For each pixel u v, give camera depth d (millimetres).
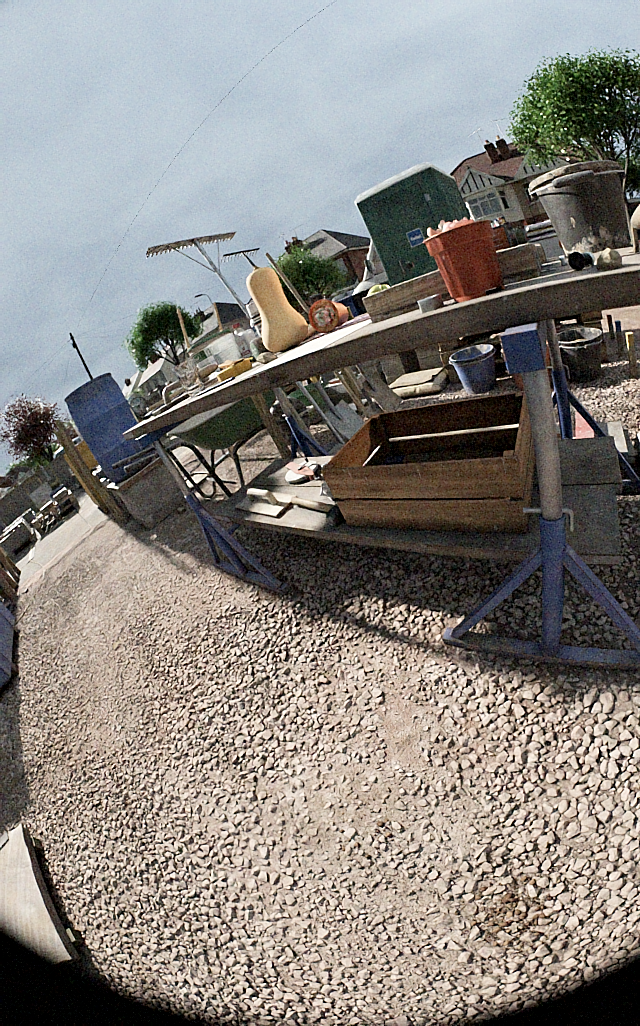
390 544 846
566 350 1621
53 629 1540
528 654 621
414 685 709
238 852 391
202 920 200
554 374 859
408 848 351
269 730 710
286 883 311
